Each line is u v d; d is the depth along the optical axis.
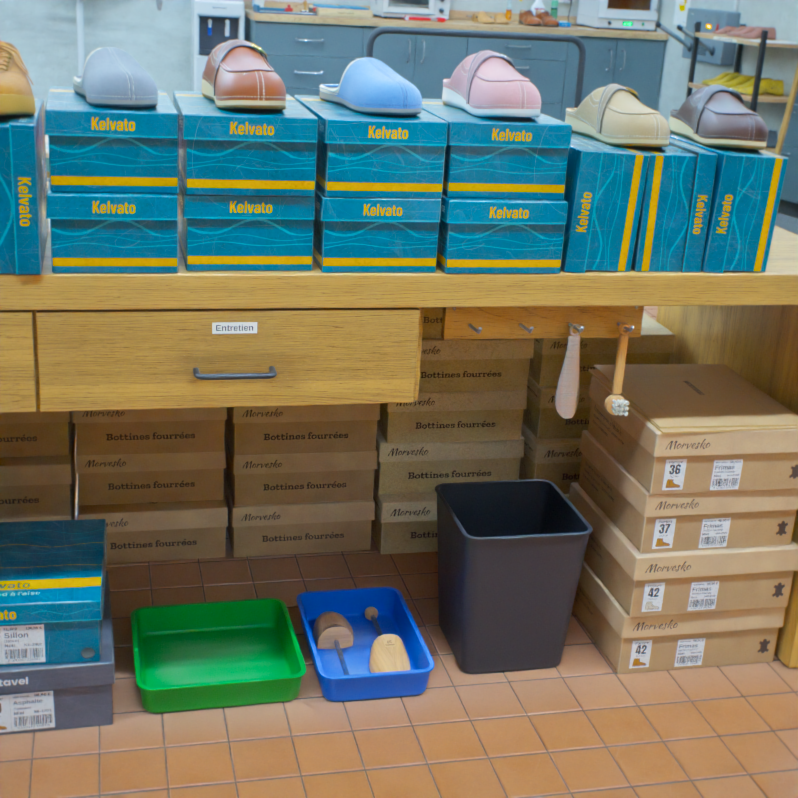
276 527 2.708
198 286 1.869
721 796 2.014
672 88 7.962
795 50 6.548
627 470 2.309
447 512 2.320
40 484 2.538
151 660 2.292
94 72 1.816
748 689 2.324
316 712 2.173
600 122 2.060
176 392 1.922
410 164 1.882
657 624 2.322
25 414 2.525
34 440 2.553
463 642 2.297
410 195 1.900
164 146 1.802
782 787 2.046
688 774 2.065
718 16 7.165
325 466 2.686
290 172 1.849
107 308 1.849
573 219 1.977
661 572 2.268
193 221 1.851
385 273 1.935
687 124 2.162
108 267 1.832
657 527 2.248
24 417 2.526
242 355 1.925
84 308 1.842
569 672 2.345
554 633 2.318
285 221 1.882
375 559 2.740
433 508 2.748
